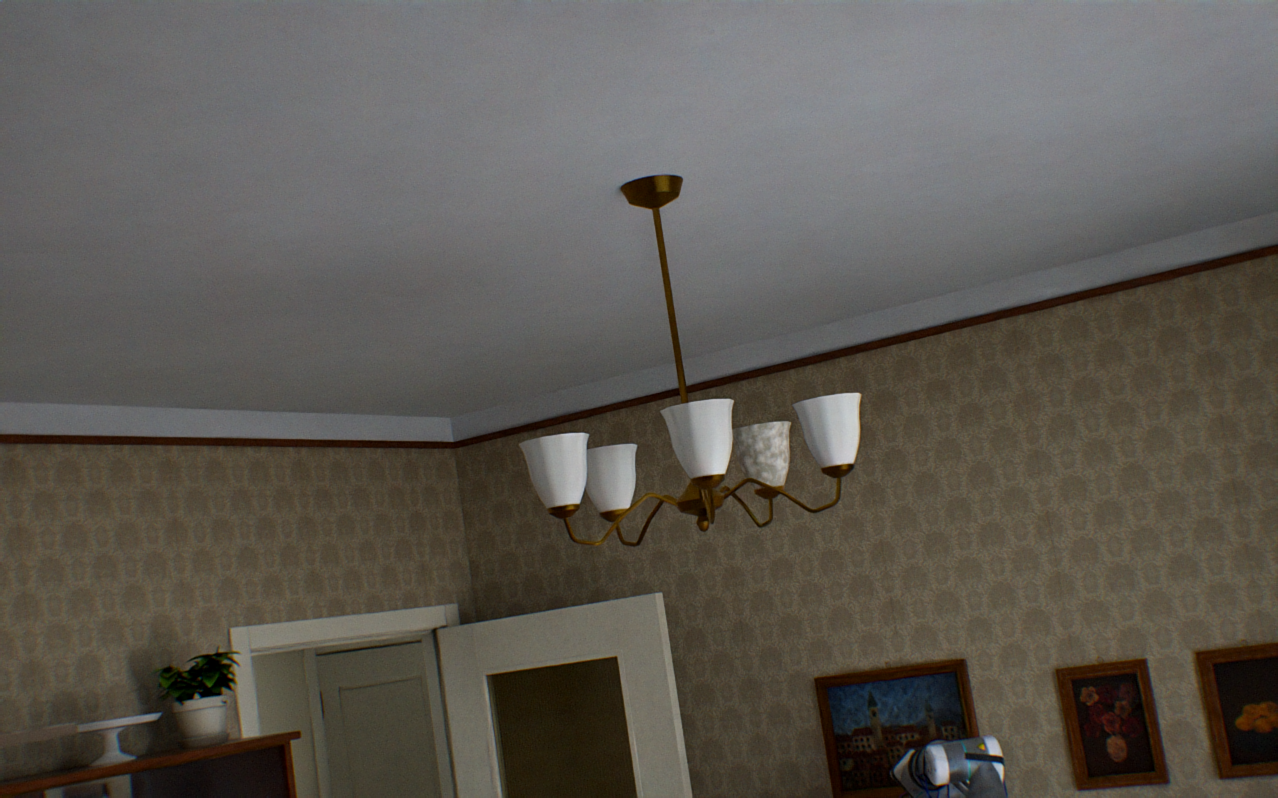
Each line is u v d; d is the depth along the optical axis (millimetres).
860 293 4826
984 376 4978
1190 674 4627
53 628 4495
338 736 7722
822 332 5270
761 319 5006
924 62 2795
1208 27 2839
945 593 5020
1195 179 3998
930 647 5039
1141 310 4736
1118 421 4760
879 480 5148
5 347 3862
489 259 3721
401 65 2440
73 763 4464
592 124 2858
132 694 4666
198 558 4959
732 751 5389
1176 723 4643
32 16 2078
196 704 4555
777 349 5354
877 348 5161
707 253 3996
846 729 5167
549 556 5802
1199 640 4618
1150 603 4693
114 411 4808
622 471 3389
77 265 3254
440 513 5912
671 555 5538
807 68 2734
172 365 4359
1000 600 4927
